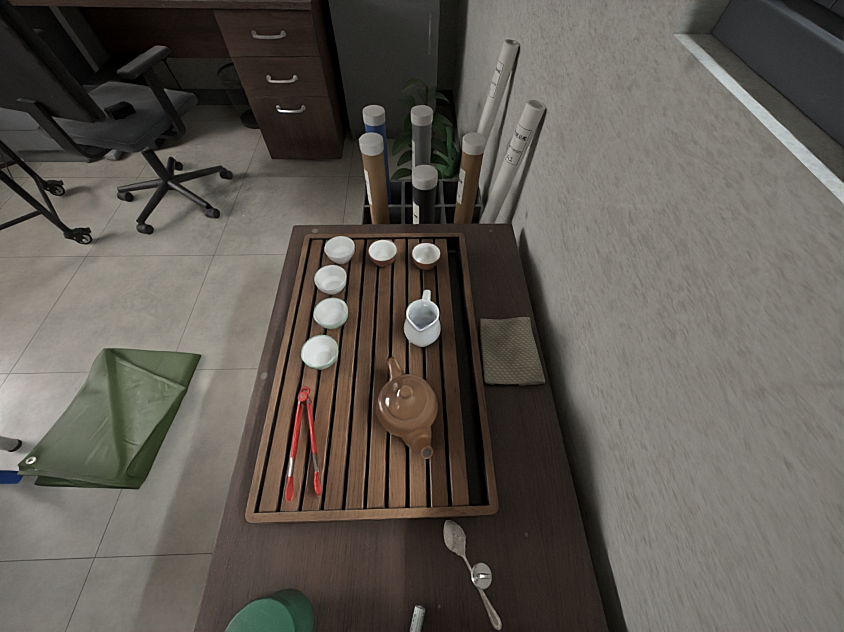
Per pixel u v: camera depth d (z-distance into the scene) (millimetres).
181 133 1468
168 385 1250
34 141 1857
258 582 481
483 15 1308
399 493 498
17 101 1182
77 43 1808
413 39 1701
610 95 487
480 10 1361
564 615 467
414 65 1796
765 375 278
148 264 1603
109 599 962
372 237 763
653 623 416
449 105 2403
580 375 588
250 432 588
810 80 278
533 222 803
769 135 273
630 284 449
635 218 437
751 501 292
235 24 1461
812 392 246
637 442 440
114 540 1035
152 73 1294
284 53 1553
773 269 271
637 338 436
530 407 619
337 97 1919
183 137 2148
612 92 482
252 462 563
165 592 972
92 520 1061
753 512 290
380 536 511
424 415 498
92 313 1456
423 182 852
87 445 1123
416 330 569
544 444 585
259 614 395
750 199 288
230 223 1754
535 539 513
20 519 1060
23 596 963
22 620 936
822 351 239
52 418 1223
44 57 1054
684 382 362
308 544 505
